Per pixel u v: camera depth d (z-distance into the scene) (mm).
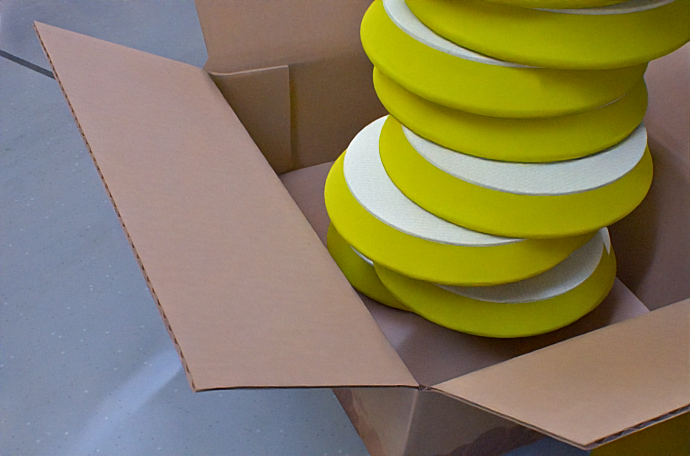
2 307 580
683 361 334
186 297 349
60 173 686
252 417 522
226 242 401
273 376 336
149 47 829
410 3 406
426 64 399
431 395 397
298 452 505
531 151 415
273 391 537
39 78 784
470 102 395
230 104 600
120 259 617
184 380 541
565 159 421
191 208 410
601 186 414
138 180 406
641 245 577
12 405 523
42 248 623
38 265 610
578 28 366
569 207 414
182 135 470
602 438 278
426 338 563
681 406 288
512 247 427
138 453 501
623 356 360
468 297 476
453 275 431
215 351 330
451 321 486
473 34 380
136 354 555
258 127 629
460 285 434
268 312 371
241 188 454
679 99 526
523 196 409
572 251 453
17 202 659
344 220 455
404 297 499
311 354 362
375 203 441
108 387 535
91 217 649
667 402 294
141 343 562
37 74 789
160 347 560
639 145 437
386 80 448
